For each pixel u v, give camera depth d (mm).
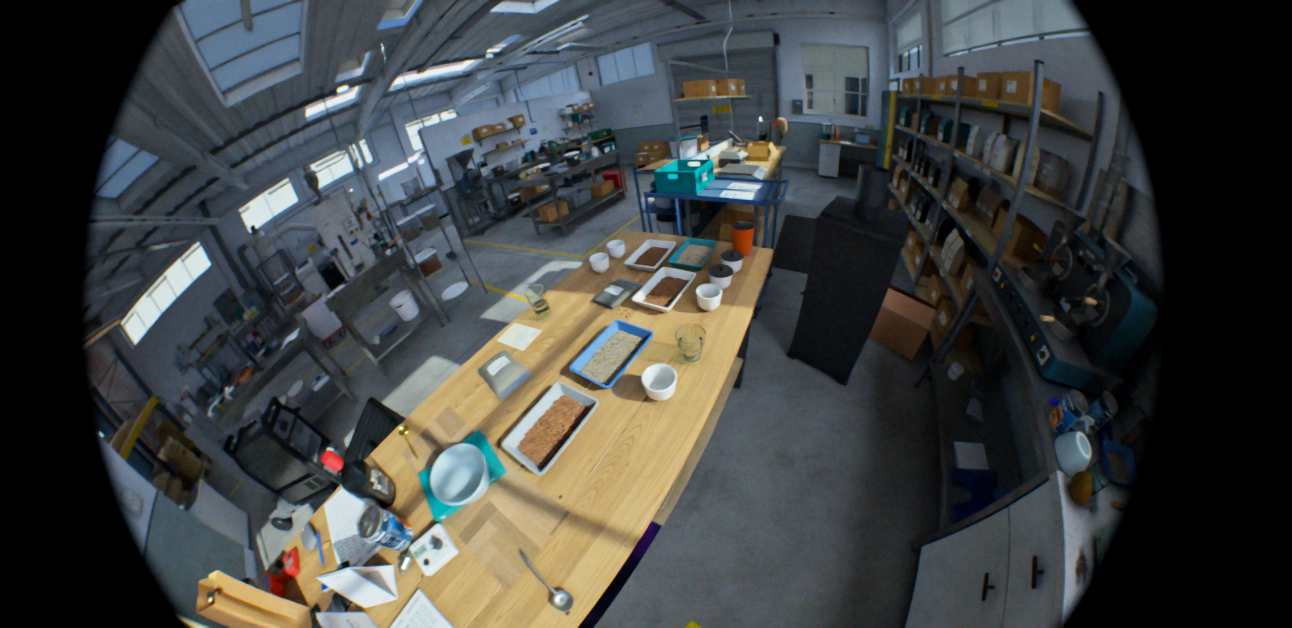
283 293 2897
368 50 2335
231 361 3258
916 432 1111
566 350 917
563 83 7303
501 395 796
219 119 1041
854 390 1464
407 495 558
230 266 2964
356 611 285
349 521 476
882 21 2573
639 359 834
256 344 3901
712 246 1259
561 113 6384
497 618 338
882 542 781
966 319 993
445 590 375
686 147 2798
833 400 1461
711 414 1306
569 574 413
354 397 2103
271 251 3777
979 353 1152
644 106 6546
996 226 865
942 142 1299
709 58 4947
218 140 1306
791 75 4349
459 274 3903
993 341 1013
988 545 291
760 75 4651
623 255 1357
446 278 3903
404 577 384
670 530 1137
